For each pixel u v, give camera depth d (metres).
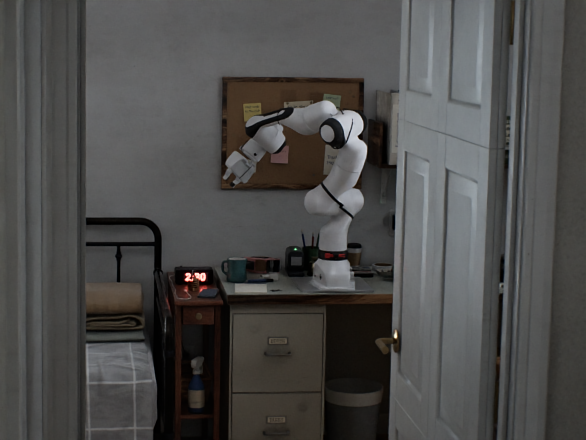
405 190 3.618
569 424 2.796
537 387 2.763
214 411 5.342
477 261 2.900
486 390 2.884
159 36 5.754
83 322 2.708
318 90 5.831
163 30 5.752
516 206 2.759
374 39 5.838
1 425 1.524
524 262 2.732
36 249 2.569
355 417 5.658
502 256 5.915
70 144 2.618
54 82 2.595
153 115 5.795
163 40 5.758
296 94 5.825
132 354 5.112
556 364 2.777
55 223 2.630
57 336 2.661
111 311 5.305
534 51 2.676
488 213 2.834
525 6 2.702
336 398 5.664
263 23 5.786
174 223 5.865
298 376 5.369
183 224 5.869
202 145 5.831
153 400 4.865
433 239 3.284
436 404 3.255
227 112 5.808
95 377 4.829
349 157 5.262
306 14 5.797
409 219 3.546
